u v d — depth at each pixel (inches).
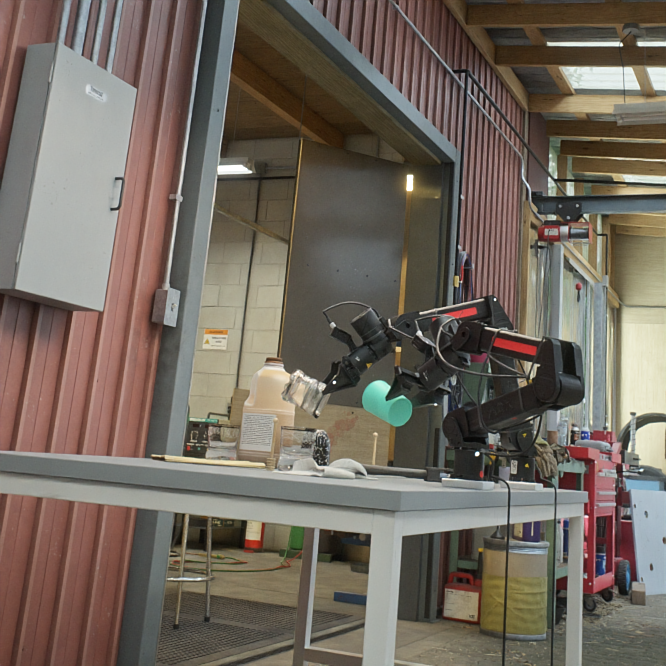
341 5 185.32
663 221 429.20
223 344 359.84
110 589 118.27
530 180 315.31
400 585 211.79
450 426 82.19
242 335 357.05
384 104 202.26
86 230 109.21
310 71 185.84
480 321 102.57
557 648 191.20
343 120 351.58
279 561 301.36
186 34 138.05
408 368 225.14
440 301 228.55
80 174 108.66
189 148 136.75
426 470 97.61
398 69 213.18
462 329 84.07
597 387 378.36
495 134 279.88
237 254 368.84
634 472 297.93
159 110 130.85
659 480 375.42
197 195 134.00
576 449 247.31
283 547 329.59
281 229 365.02
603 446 278.76
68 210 106.62
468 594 214.36
